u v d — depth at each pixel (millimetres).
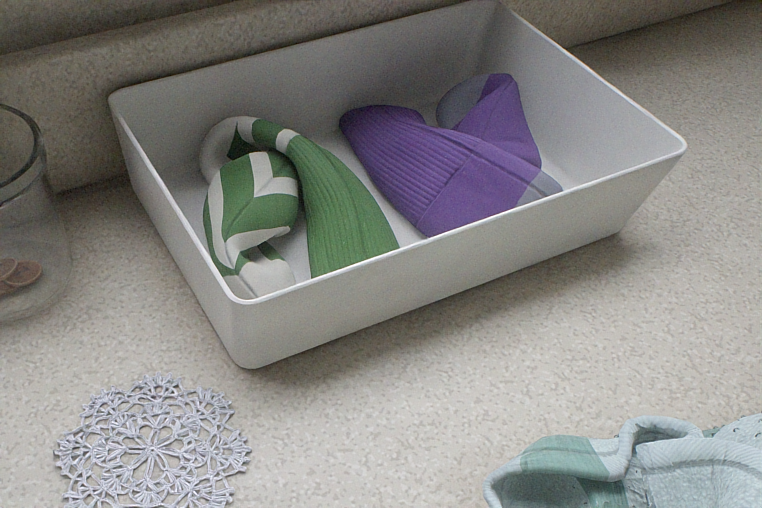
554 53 454
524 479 330
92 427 363
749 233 454
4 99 399
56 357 391
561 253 436
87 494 341
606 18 567
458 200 419
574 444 312
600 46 582
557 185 410
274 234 402
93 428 363
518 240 391
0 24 393
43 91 406
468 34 502
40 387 379
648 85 550
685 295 422
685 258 440
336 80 481
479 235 365
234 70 441
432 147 428
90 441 360
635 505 304
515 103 453
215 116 460
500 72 500
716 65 567
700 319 412
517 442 362
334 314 368
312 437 363
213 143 447
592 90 438
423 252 353
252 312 329
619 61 569
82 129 437
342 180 410
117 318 408
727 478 284
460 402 376
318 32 456
